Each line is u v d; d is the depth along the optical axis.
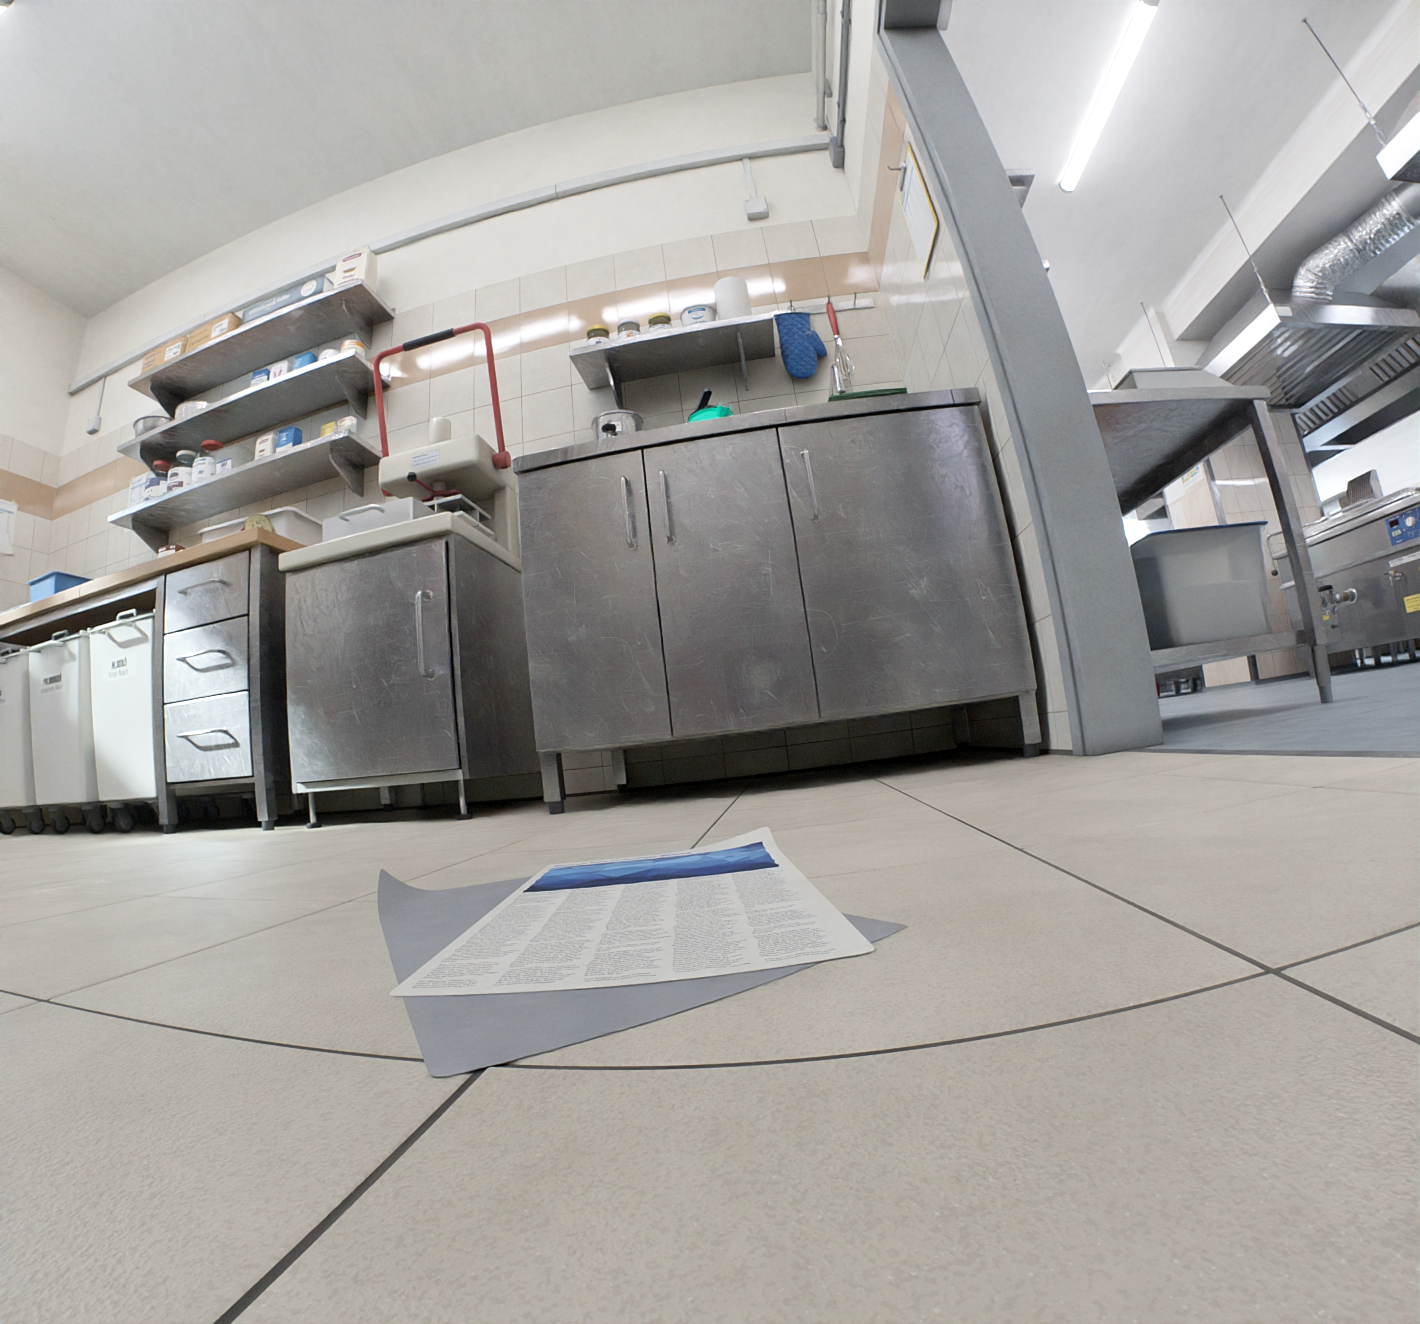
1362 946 0.176
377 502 2.370
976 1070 0.176
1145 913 0.278
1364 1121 0.098
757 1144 0.156
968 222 1.246
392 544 1.577
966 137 1.270
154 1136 0.149
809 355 2.145
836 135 2.142
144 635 1.690
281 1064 0.212
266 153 2.272
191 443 2.449
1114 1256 0.090
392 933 0.428
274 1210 0.124
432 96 2.228
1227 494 3.994
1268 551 3.543
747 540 1.432
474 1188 0.141
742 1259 0.111
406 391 2.409
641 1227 0.125
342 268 2.323
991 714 1.743
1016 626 1.335
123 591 1.721
